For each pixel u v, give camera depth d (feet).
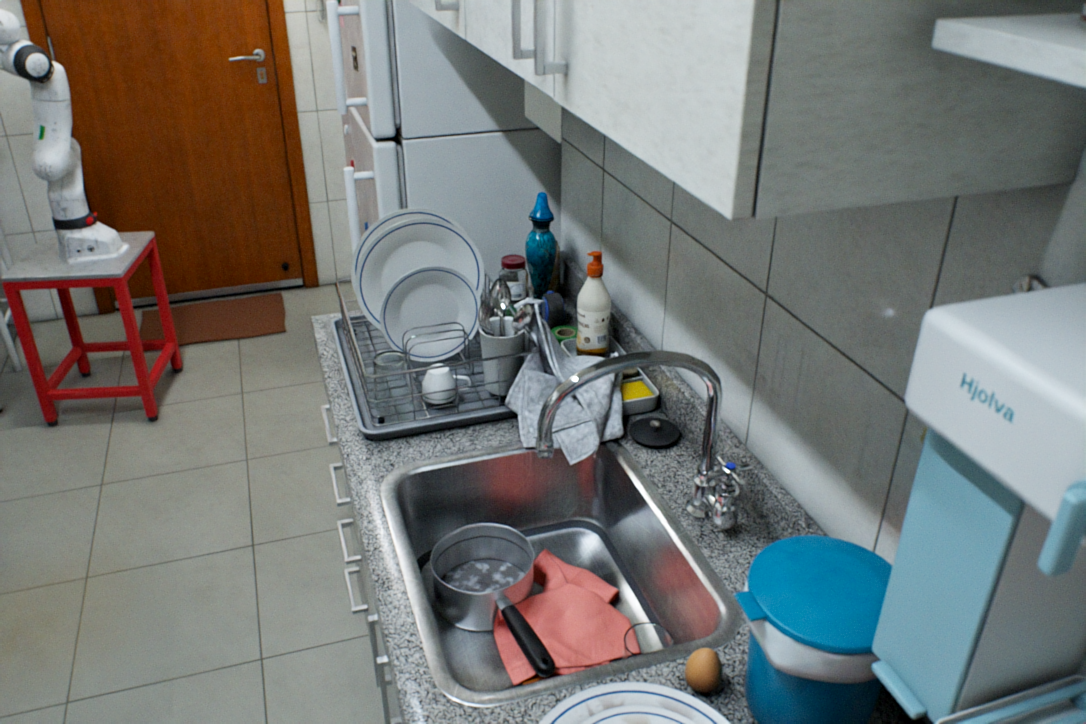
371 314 5.624
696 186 2.277
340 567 8.259
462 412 5.077
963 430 2.048
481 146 6.388
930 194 2.283
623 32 2.557
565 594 4.563
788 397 4.002
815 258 3.641
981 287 2.805
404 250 5.554
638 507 4.603
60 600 7.867
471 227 6.652
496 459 4.832
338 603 7.855
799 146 2.094
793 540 3.316
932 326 2.097
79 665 7.222
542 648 3.999
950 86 2.149
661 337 5.237
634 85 2.541
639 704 3.326
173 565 8.271
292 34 12.003
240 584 8.057
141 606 7.809
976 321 2.042
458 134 6.333
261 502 9.098
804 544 3.278
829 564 3.161
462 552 4.823
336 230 13.453
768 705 3.202
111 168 12.068
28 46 8.555
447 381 5.125
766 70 1.984
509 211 6.688
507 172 6.540
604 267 5.953
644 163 5.095
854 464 3.598
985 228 2.752
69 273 9.487
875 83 2.079
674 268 4.930
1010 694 2.464
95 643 7.430
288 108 12.390
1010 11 2.103
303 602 7.864
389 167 6.251
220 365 11.588
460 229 5.544
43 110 9.050
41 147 9.101
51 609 7.770
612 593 4.621
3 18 8.389
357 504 4.451
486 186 6.540
